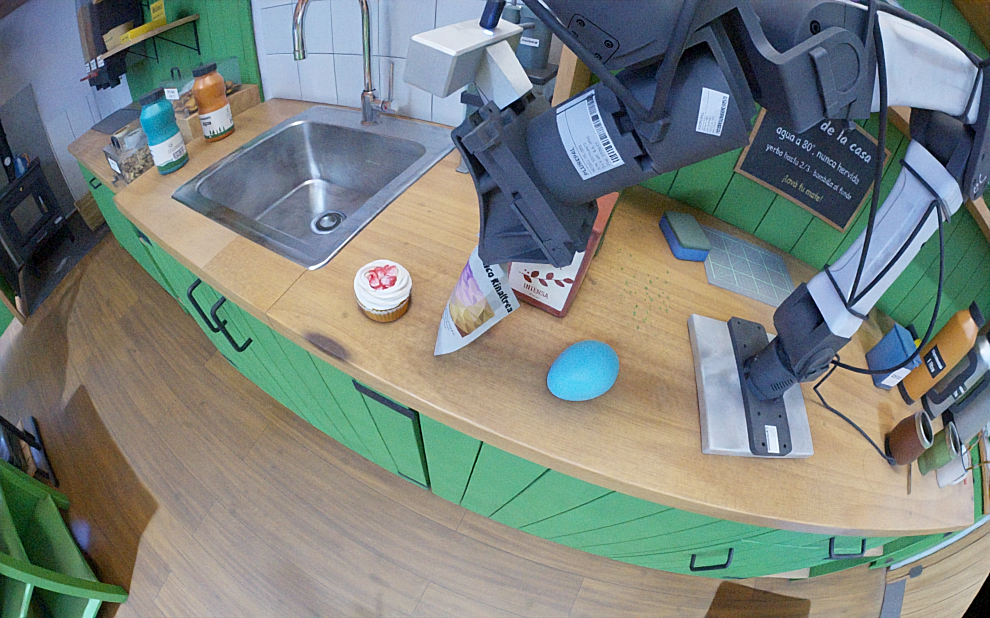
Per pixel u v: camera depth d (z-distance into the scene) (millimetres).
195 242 457
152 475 840
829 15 64
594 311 436
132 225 951
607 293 459
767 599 669
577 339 405
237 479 938
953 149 74
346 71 766
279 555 797
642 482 291
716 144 125
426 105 759
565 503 491
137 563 578
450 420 344
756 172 528
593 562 884
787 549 365
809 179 472
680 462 304
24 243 1076
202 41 829
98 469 752
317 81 817
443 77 141
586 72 502
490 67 159
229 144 689
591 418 338
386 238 494
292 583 742
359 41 695
